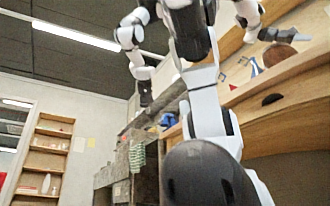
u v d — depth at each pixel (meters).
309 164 1.382
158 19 1.195
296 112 0.952
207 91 0.829
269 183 1.542
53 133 4.073
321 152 1.351
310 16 1.570
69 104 4.650
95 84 6.215
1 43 5.003
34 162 3.865
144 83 1.172
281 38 1.299
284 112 0.963
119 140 2.958
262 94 1.064
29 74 5.959
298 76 0.938
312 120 0.999
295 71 0.932
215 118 0.794
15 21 4.379
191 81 0.861
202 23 0.776
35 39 4.786
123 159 2.656
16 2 3.976
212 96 0.819
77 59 5.271
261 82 1.020
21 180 3.668
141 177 2.402
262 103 1.032
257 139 1.266
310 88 0.892
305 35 1.258
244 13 1.127
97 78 5.931
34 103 4.405
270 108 1.008
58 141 4.178
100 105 4.880
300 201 1.401
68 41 4.746
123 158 2.665
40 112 4.065
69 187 3.851
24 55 5.318
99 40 3.653
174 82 2.641
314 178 1.361
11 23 4.436
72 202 3.750
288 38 1.269
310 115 0.962
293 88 0.941
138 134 2.658
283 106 0.958
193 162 0.336
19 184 3.631
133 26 1.001
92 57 5.152
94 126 4.577
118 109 4.979
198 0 0.718
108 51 4.914
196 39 0.793
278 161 1.514
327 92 0.851
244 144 1.359
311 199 1.366
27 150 3.677
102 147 4.404
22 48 5.093
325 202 1.328
